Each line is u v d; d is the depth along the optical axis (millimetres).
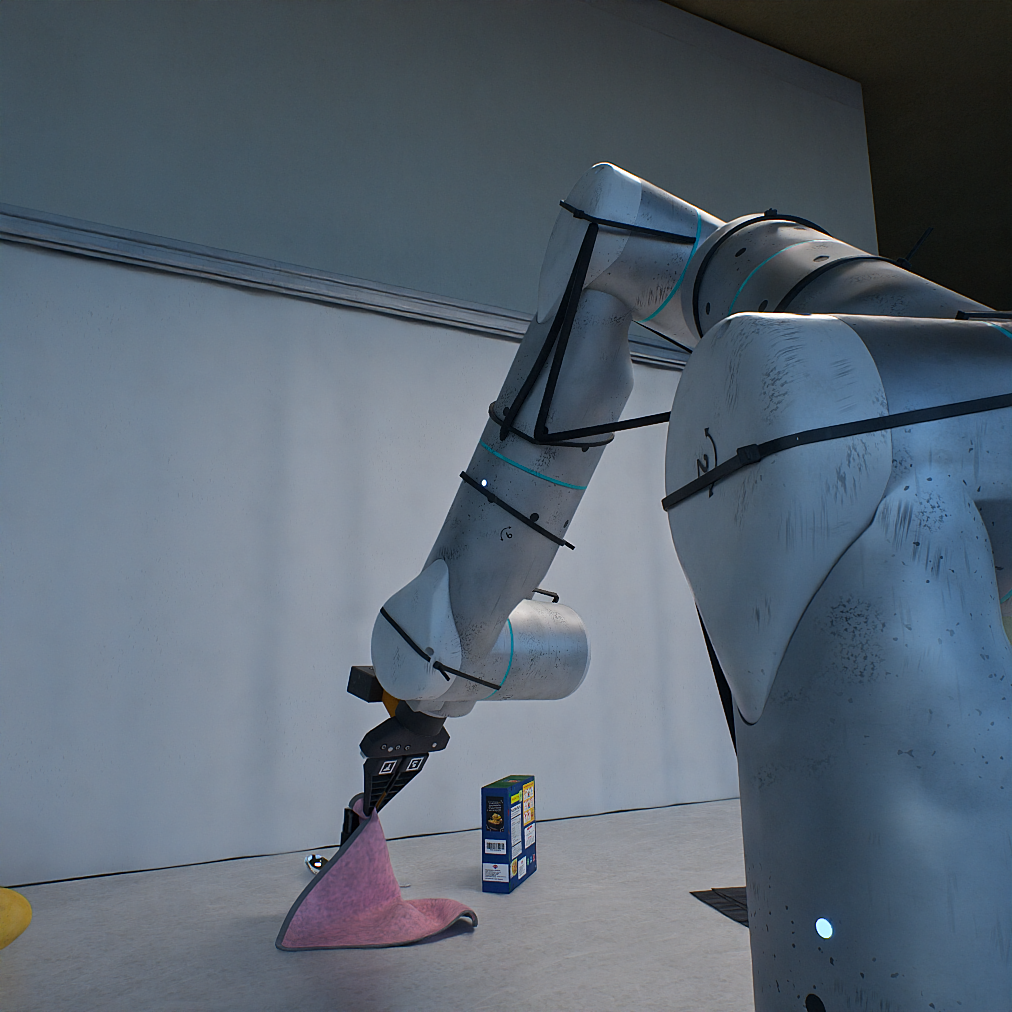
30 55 1524
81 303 1362
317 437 1509
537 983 785
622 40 2199
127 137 1576
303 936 925
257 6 1744
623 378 695
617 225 620
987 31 2446
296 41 1770
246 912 1031
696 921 962
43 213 1308
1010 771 263
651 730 1739
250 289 1499
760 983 306
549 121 2042
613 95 2151
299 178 1719
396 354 1616
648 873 1181
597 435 705
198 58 1666
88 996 778
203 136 1643
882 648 274
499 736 1581
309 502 1479
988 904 256
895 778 269
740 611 304
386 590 1520
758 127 2381
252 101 1702
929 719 268
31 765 1223
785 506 280
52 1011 746
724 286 535
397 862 1274
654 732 1741
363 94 1821
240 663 1383
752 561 294
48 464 1299
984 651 272
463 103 1936
